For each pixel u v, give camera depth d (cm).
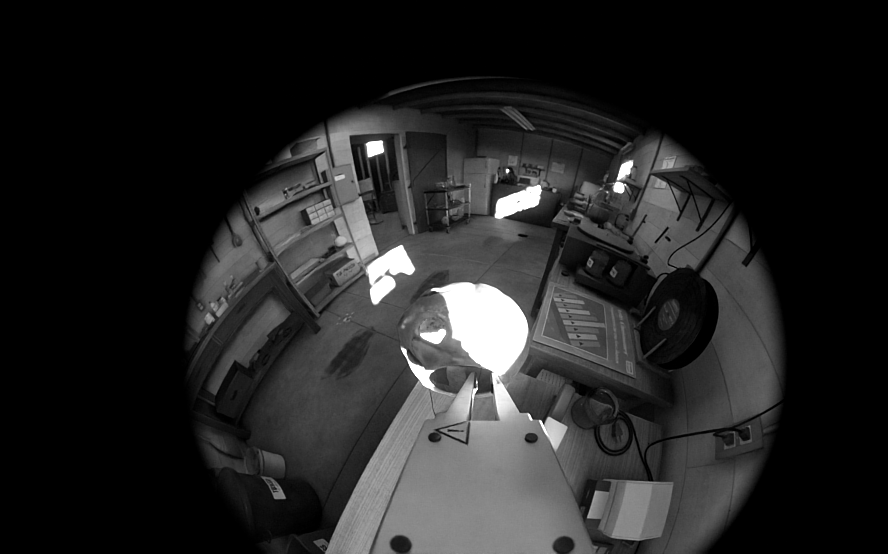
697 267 31.1
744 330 15.2
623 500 20.4
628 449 33.8
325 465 83.6
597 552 19.3
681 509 16.6
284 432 88.7
